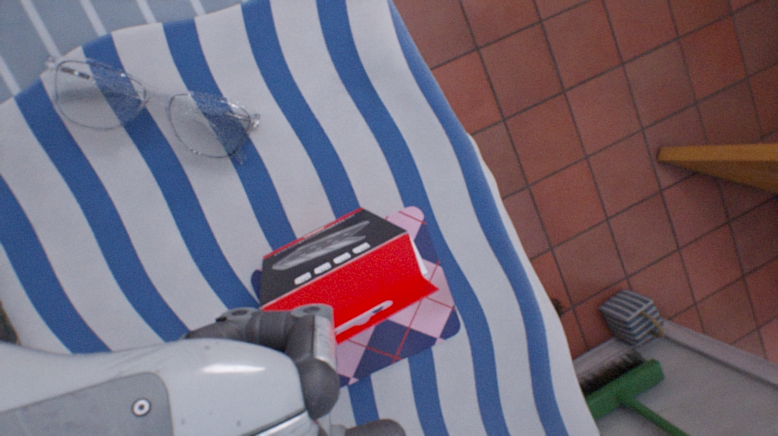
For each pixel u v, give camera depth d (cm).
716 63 150.6
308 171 39.7
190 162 37.6
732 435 108.6
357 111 40.0
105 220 36.7
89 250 36.7
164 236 37.7
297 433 11.3
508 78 135.6
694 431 113.6
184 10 36.2
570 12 137.3
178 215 37.9
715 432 111.1
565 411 48.2
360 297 26.8
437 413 45.3
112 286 37.4
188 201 37.9
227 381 10.6
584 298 150.7
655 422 114.5
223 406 10.3
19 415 8.6
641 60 144.5
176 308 38.7
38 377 9.2
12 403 8.7
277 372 11.3
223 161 38.1
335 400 12.2
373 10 38.9
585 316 151.6
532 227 143.4
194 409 10.0
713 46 149.5
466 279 44.2
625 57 143.1
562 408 48.1
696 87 150.0
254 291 39.7
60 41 34.6
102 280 37.2
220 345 11.1
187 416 9.9
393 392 44.0
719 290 162.7
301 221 40.1
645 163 149.4
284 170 39.3
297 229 40.1
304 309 16.3
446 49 130.5
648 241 153.4
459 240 43.5
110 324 37.8
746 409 113.3
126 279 37.6
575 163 144.1
